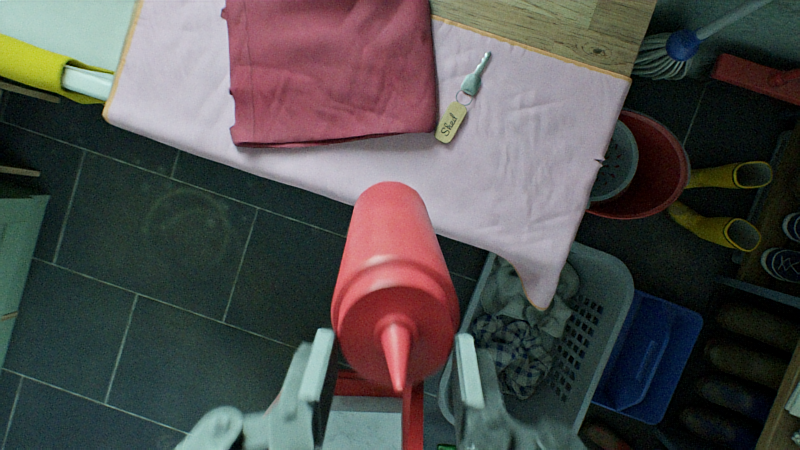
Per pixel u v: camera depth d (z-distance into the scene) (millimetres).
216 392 1658
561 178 659
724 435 1493
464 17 654
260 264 1622
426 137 665
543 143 658
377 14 647
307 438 140
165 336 1654
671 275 1555
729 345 1494
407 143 667
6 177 1648
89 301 1661
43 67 718
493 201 666
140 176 1624
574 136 655
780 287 1428
